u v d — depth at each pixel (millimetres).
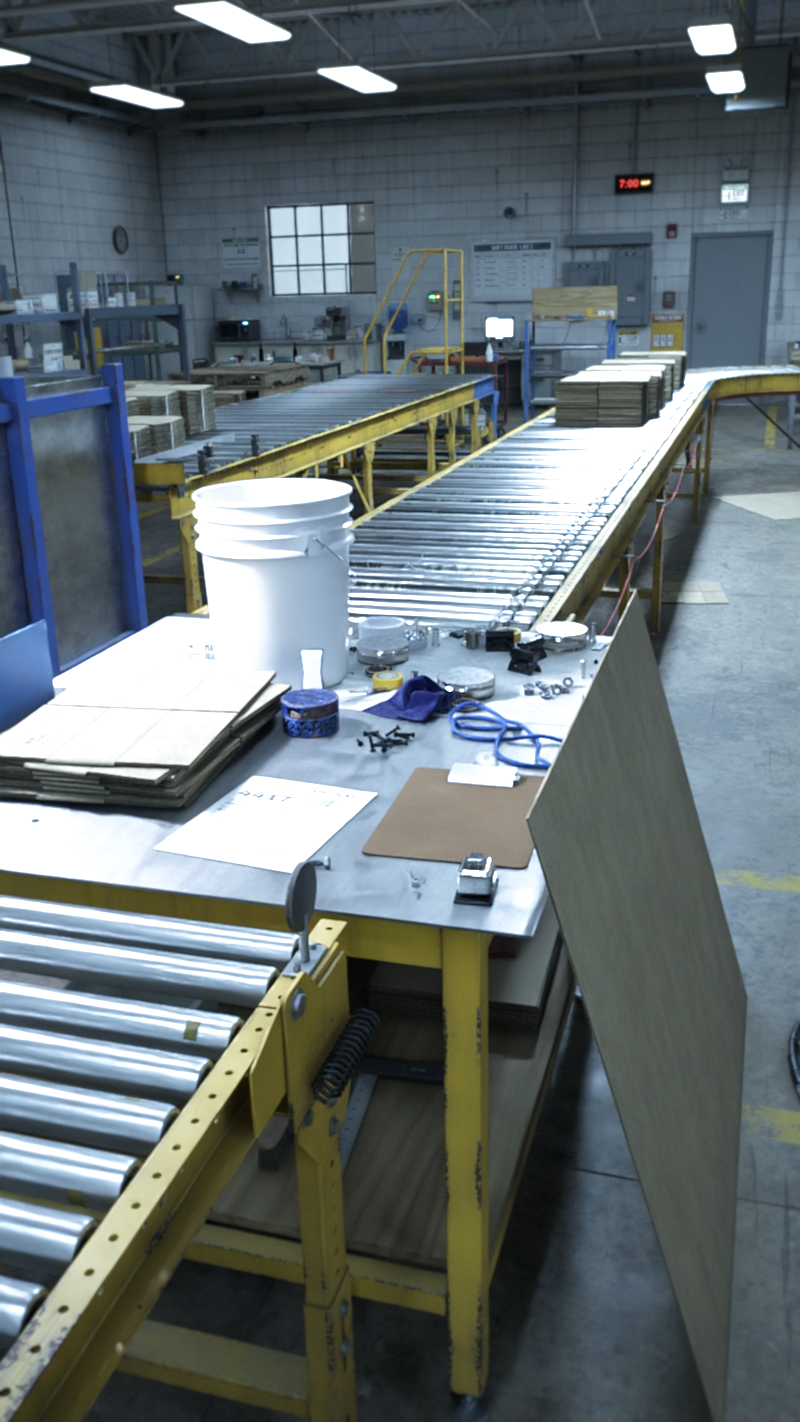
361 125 16113
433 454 8615
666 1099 1853
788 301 15319
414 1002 2327
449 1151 1622
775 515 8473
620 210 15538
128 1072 1210
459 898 1509
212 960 1390
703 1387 1706
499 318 16178
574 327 16169
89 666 2504
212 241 17208
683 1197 1822
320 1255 1499
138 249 16748
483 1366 1748
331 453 6711
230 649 2290
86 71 14999
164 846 1677
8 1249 1000
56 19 14521
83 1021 1305
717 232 15298
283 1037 1278
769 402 15773
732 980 2665
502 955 2429
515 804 1779
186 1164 1162
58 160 14772
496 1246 1809
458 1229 1662
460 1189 1638
